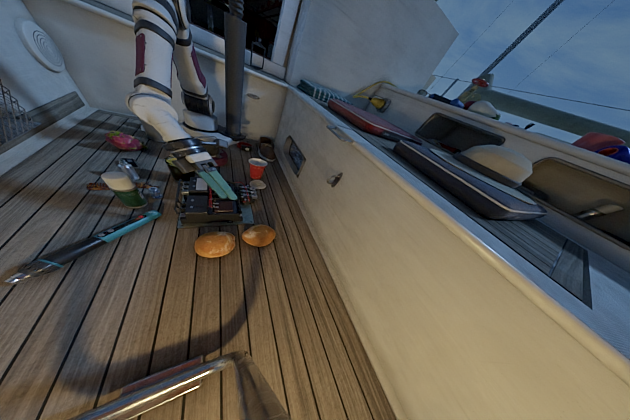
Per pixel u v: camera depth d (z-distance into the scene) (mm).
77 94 678
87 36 587
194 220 490
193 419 258
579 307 195
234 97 551
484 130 684
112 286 337
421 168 442
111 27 585
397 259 362
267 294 431
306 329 403
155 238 433
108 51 629
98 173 513
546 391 196
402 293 354
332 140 559
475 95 868
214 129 635
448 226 269
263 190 743
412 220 330
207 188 545
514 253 249
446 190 395
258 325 375
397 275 363
